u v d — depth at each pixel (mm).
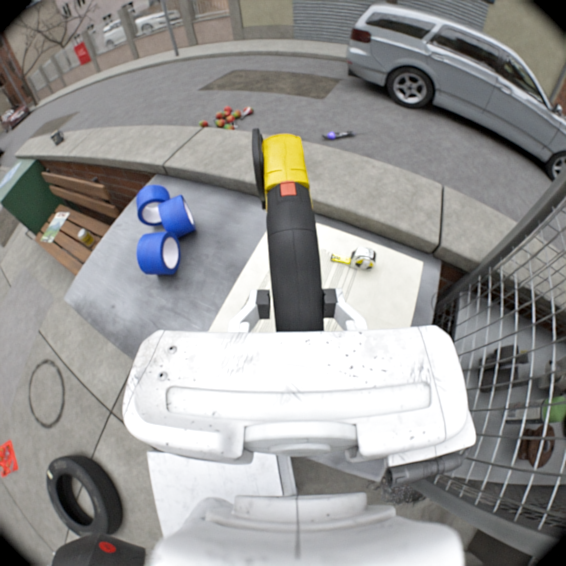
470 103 2068
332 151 742
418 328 141
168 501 491
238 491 513
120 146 899
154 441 90
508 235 422
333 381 120
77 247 1264
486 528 151
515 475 373
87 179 1225
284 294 171
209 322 573
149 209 717
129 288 627
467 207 621
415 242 606
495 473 395
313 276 170
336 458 427
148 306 599
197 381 122
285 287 170
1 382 1258
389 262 617
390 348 132
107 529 732
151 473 529
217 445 89
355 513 69
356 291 587
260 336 143
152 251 546
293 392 119
